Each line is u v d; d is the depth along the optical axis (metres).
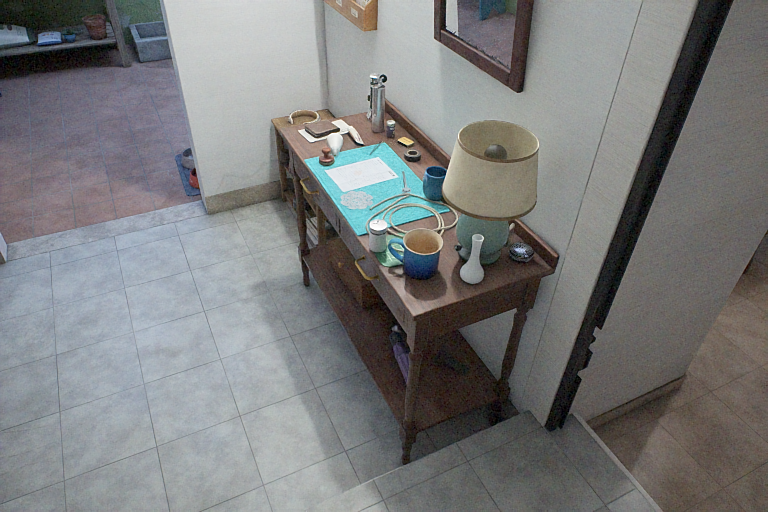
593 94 1.329
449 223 1.751
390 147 2.103
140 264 2.764
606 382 1.938
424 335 1.556
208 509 1.853
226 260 2.805
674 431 2.128
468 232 1.541
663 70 1.145
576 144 1.423
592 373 1.840
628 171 1.295
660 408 2.205
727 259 1.782
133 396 2.180
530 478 1.773
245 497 1.888
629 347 1.849
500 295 1.621
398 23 2.090
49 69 4.521
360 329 2.212
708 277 1.799
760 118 1.380
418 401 1.963
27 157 3.493
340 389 2.232
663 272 1.638
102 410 2.129
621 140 1.289
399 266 1.589
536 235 1.642
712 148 1.364
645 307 1.723
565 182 1.496
